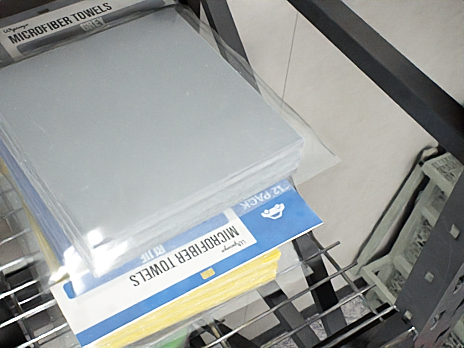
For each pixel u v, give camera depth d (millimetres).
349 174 1871
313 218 658
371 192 2043
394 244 2305
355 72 1520
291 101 1457
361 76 1546
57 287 593
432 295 671
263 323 2311
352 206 2037
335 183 1861
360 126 1711
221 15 898
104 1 727
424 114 614
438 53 1671
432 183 2066
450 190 1836
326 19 683
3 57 662
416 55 1618
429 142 2022
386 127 1796
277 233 644
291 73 1385
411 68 636
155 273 608
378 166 1940
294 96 1450
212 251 626
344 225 2106
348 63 1478
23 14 704
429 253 648
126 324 575
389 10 1425
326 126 1616
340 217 2045
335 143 1700
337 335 717
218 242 633
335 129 1650
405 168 2059
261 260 686
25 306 1313
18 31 687
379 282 2259
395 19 1461
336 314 962
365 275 2285
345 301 732
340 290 2508
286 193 675
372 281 2263
